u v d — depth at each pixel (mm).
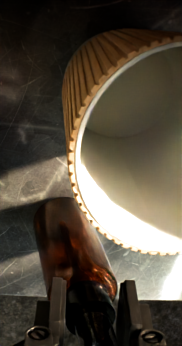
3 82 283
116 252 359
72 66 251
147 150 289
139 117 300
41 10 261
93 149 278
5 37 268
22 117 296
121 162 281
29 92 288
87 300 246
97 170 257
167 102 296
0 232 339
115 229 217
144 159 283
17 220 335
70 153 192
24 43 271
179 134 279
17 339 1578
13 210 331
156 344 200
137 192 257
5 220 334
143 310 232
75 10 263
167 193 255
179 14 268
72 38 272
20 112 294
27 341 204
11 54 274
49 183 323
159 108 298
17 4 258
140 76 285
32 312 1521
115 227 219
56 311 219
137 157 286
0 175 316
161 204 249
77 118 185
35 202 329
